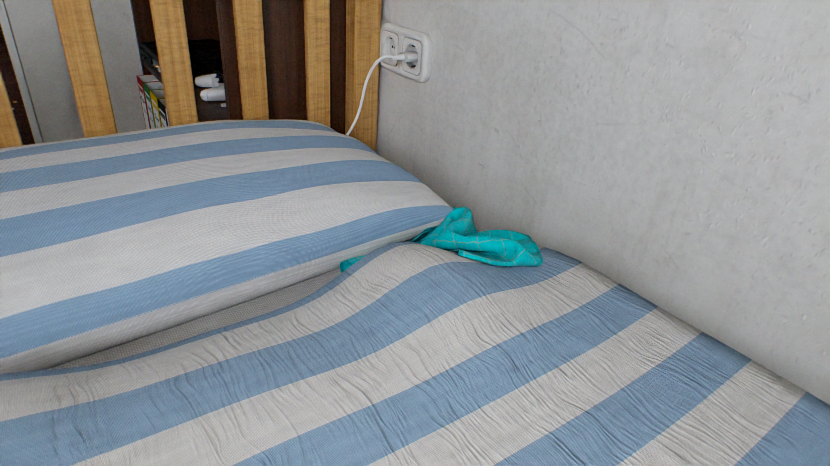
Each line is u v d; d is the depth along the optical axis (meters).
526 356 0.444
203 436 0.355
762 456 0.380
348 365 0.426
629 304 0.531
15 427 0.334
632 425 0.397
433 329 0.449
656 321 0.511
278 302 0.603
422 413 0.391
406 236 0.671
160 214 0.523
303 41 0.946
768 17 0.483
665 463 0.369
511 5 0.727
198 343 0.455
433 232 0.658
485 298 0.480
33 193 0.513
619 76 0.618
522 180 0.786
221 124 0.734
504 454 0.367
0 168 0.548
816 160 0.478
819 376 0.517
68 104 1.479
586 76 0.655
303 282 0.640
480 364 0.429
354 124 0.967
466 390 0.410
